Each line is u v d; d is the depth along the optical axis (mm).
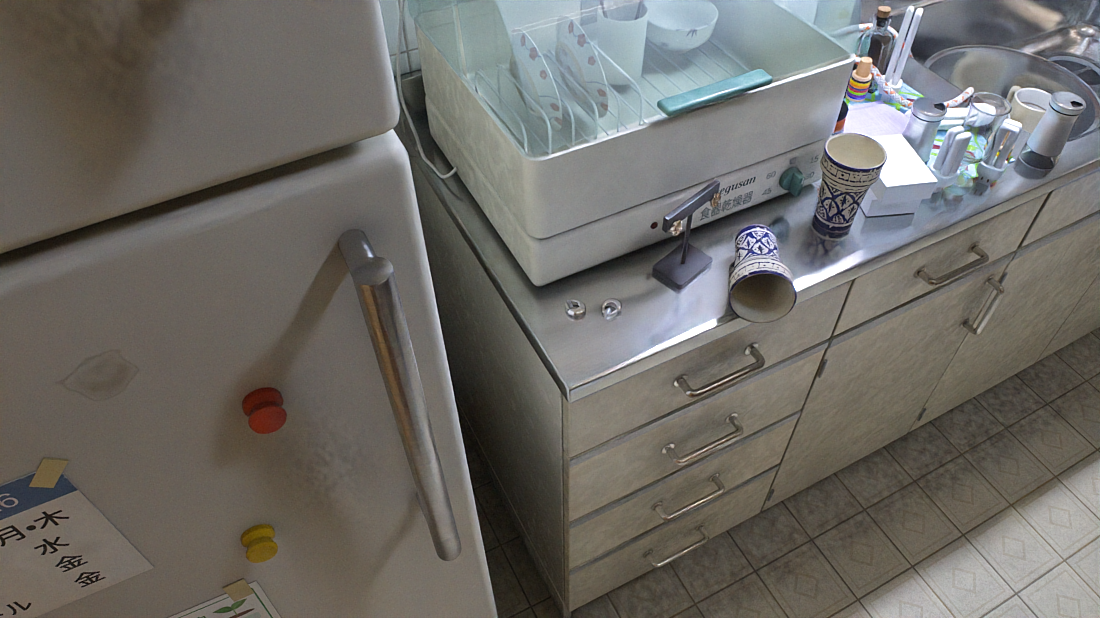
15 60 316
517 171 873
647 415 1047
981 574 1573
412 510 716
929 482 1720
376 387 572
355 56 389
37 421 448
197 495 561
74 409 455
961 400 1726
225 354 482
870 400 1430
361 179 442
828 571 1589
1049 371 1918
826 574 1585
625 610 1546
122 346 441
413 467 560
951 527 1645
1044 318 1610
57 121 341
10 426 441
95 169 365
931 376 1507
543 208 886
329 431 582
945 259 1160
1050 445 1774
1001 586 1554
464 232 1080
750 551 1623
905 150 1075
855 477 1734
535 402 1078
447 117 1067
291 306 481
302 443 576
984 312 1403
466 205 1107
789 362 1142
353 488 647
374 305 425
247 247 436
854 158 1025
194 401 497
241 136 389
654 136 889
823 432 1427
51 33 316
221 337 472
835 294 1065
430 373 591
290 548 665
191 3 335
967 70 1547
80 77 334
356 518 681
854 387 1344
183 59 350
